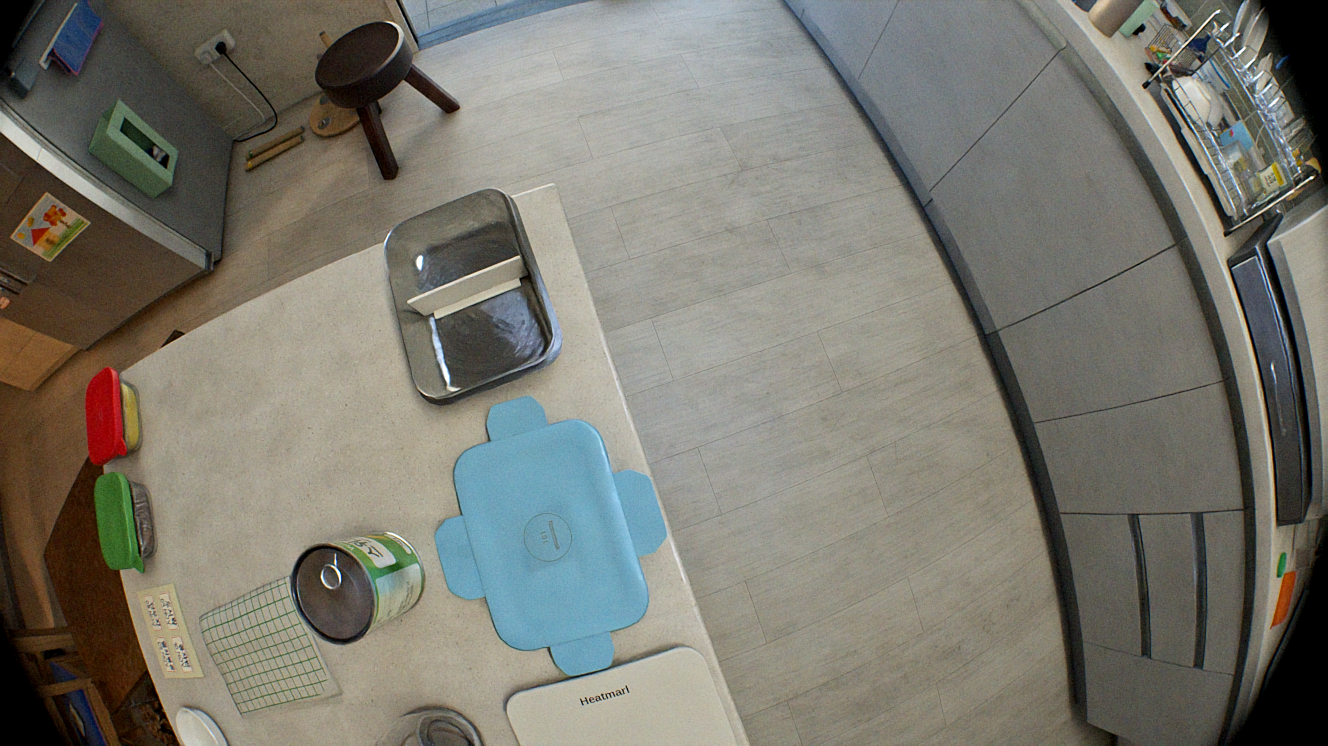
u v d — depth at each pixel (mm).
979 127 1000
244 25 1087
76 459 1126
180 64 1042
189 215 1157
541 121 1476
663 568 359
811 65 1569
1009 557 1146
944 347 1305
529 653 339
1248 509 424
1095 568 911
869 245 1382
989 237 1110
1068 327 923
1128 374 763
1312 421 268
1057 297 935
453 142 1455
